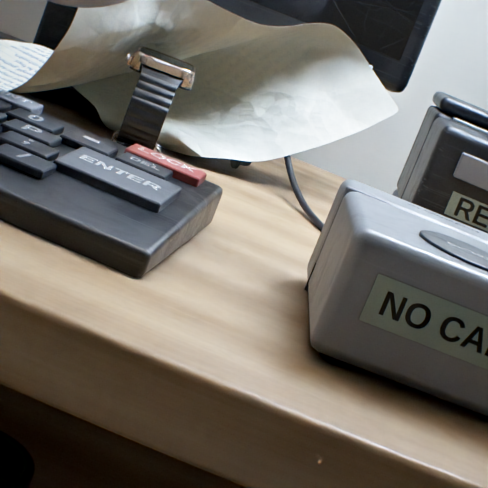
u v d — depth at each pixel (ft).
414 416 1.207
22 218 1.317
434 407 1.267
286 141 2.331
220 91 2.458
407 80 2.472
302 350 1.286
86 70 2.039
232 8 2.475
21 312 1.086
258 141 2.329
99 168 1.505
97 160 1.539
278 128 2.359
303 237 1.937
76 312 1.111
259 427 1.081
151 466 3.011
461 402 1.261
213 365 1.118
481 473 1.109
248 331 1.276
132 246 1.304
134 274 1.306
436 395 1.263
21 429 3.035
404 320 1.238
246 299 1.406
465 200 2.145
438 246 1.279
